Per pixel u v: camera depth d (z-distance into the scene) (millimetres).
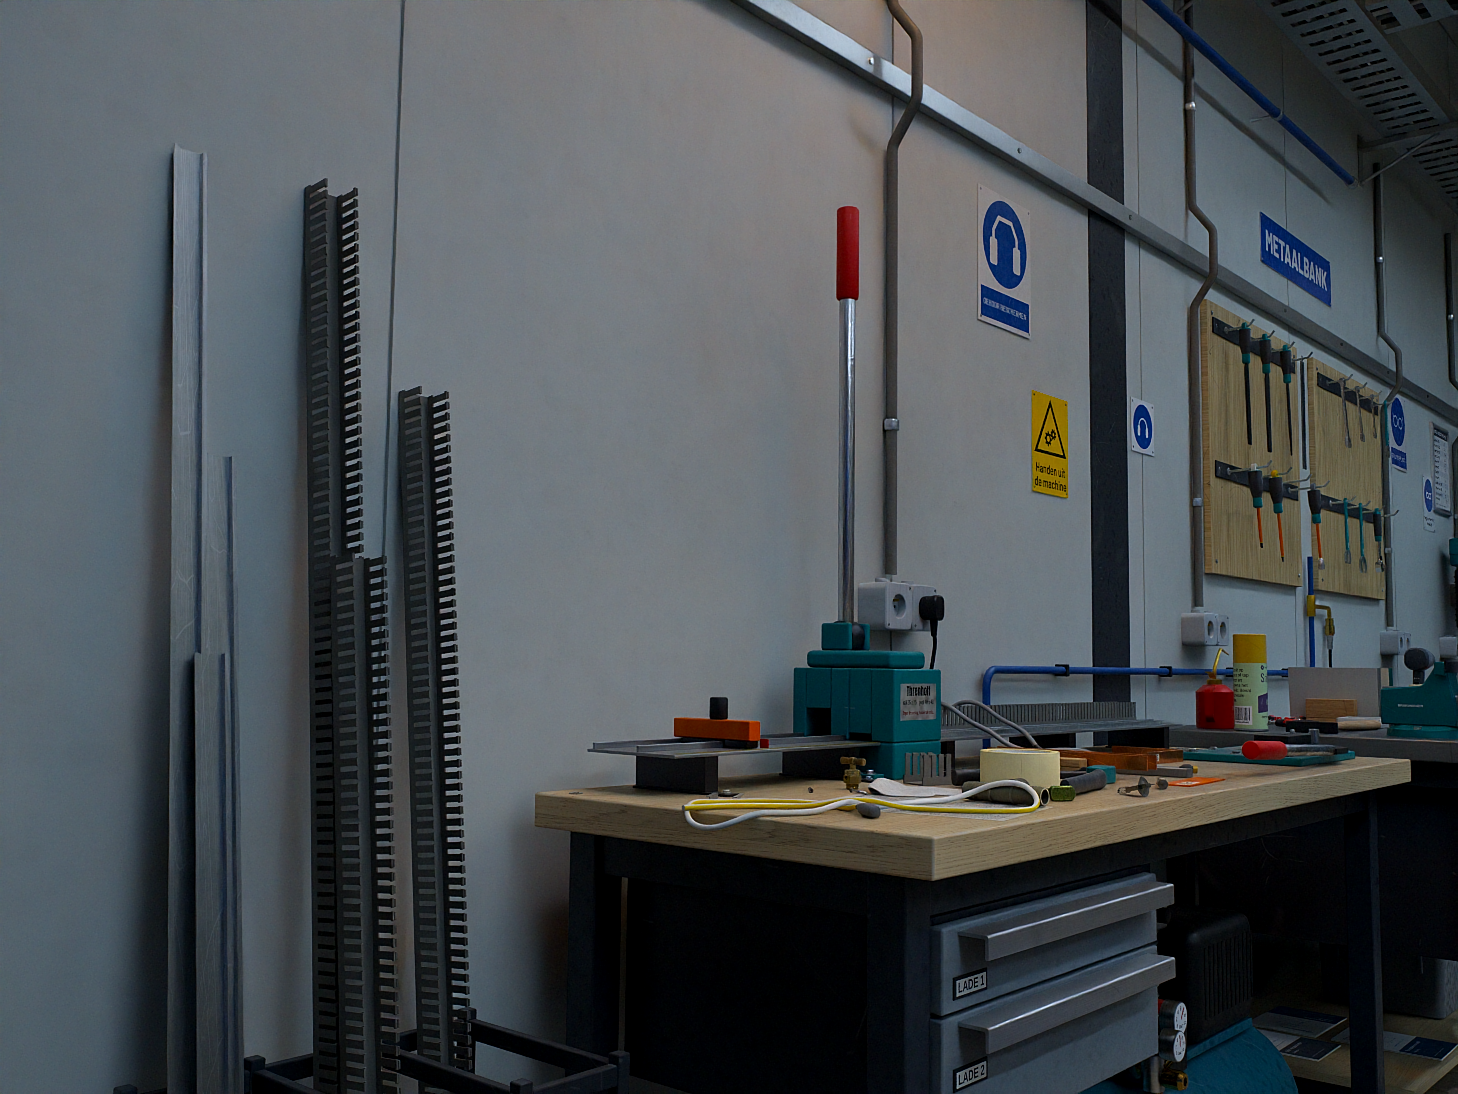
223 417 1348
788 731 2007
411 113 1540
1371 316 4429
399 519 1501
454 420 1565
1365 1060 2335
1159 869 2975
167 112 1318
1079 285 2813
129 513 1271
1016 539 2559
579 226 1732
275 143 1406
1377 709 3108
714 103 1947
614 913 1557
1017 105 2644
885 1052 1261
